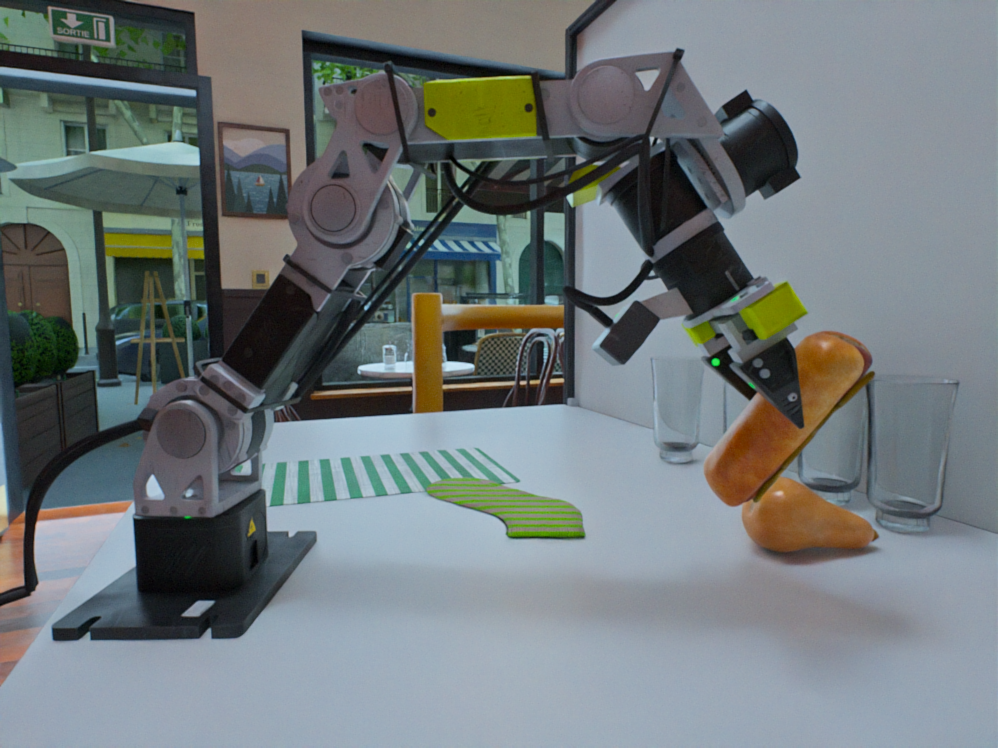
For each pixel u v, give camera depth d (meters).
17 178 5.217
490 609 0.452
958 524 0.628
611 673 0.372
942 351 0.644
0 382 2.971
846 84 0.737
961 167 0.620
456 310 1.870
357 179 0.421
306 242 0.439
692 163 0.423
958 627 0.424
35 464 3.676
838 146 0.751
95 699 0.349
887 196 0.694
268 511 0.677
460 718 0.331
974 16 0.603
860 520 0.553
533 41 3.723
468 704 0.343
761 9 0.857
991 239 0.597
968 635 0.414
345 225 0.423
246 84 3.148
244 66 3.137
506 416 1.285
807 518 0.526
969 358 0.620
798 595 0.473
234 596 0.454
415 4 3.436
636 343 0.425
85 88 3.025
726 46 0.924
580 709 0.338
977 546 0.569
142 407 6.723
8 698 0.350
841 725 0.324
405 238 0.457
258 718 0.332
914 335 0.672
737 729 0.322
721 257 0.409
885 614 0.443
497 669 0.376
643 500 0.711
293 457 0.929
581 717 0.331
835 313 0.764
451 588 0.487
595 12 1.246
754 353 0.385
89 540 2.792
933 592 0.477
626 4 1.169
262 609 0.450
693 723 0.326
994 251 0.595
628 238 1.194
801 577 0.504
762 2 0.855
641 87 0.401
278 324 0.443
